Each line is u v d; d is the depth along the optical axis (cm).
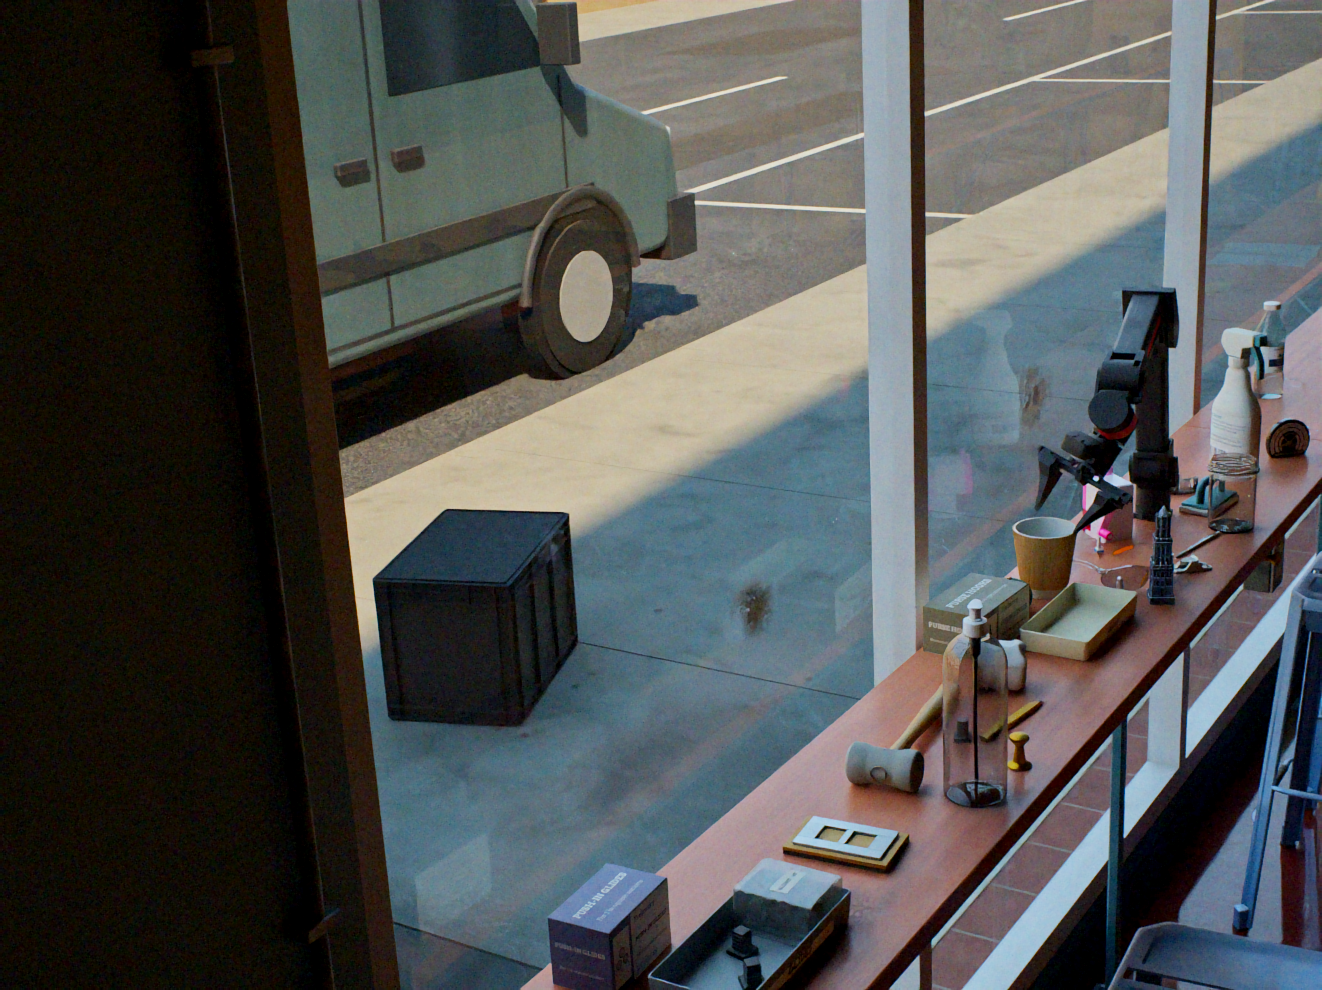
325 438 174.6
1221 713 459.4
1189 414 406.7
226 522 163.8
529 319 843.1
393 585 517.1
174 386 156.7
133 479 154.2
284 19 163.1
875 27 268.5
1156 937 267.1
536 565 534.3
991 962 363.3
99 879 156.9
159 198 152.6
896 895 222.4
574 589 568.8
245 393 160.4
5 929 149.2
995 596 288.4
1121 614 291.5
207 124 153.0
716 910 214.1
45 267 144.0
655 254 938.1
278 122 164.1
